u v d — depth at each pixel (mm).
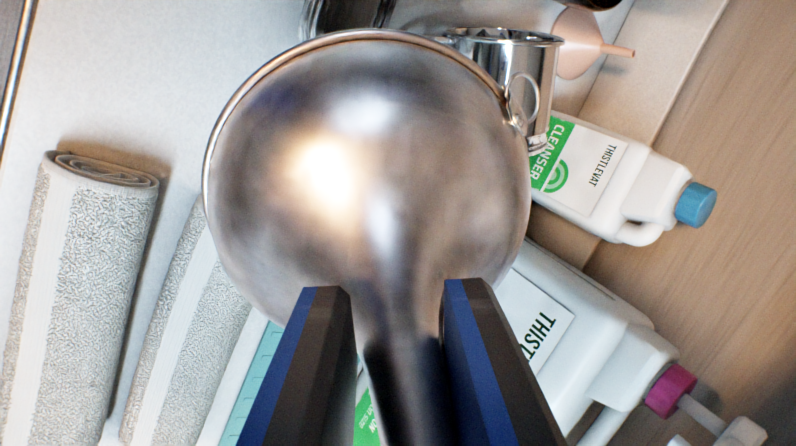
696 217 328
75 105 263
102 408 337
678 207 340
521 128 122
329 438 51
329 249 100
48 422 305
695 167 409
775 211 346
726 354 352
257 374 448
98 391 325
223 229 115
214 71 301
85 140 275
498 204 113
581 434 398
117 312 308
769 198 352
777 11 377
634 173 365
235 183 108
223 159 112
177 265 325
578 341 323
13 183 262
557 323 339
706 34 414
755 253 352
